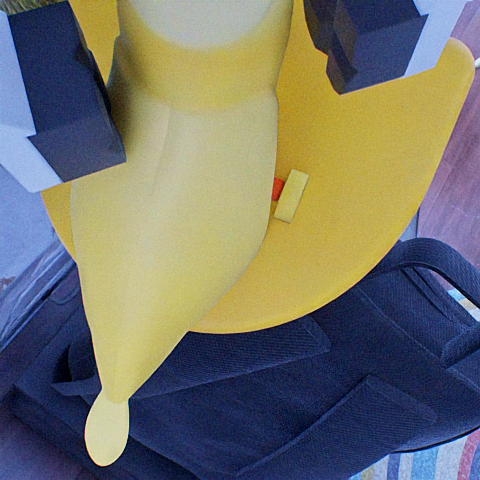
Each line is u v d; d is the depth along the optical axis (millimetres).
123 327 108
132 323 107
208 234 96
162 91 84
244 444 611
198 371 493
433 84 127
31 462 1057
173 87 82
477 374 423
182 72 79
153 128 88
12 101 71
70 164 82
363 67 83
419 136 127
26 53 76
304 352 426
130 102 88
